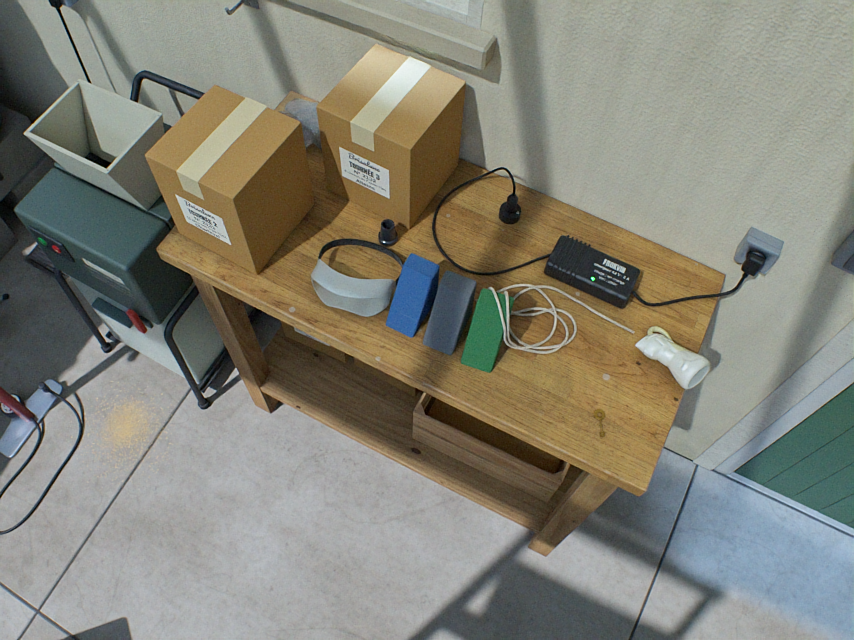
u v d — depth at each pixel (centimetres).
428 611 191.7
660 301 137.5
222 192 117.5
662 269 141.0
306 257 140.3
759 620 190.9
